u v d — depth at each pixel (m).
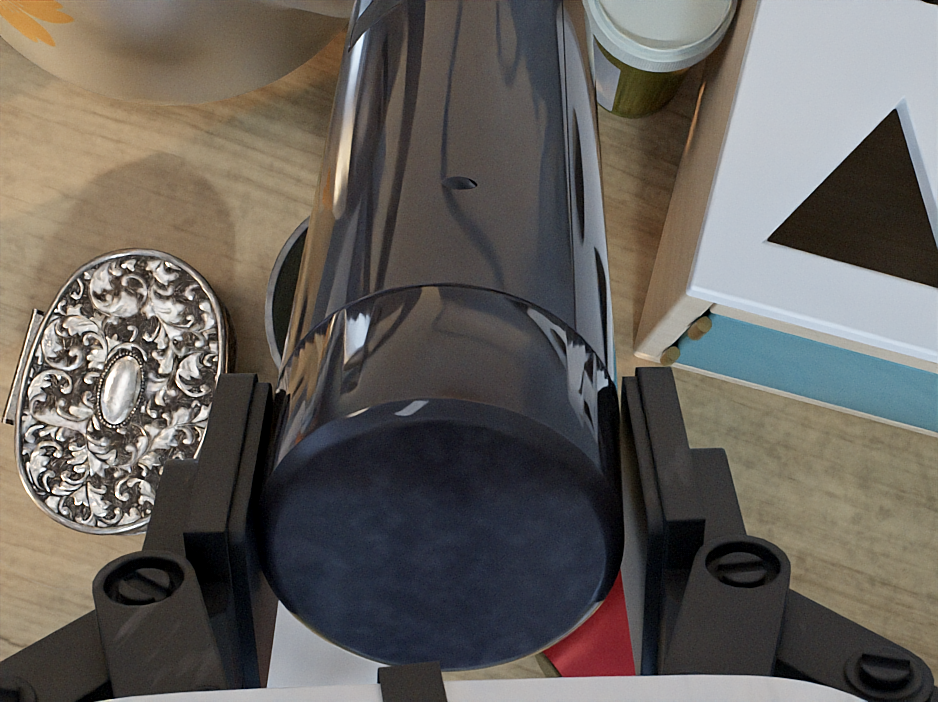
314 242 0.245
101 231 0.531
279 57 0.506
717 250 0.414
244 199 0.537
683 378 0.547
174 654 0.182
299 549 0.211
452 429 0.199
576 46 0.300
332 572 0.213
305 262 0.245
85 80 0.503
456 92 0.260
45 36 0.478
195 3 0.452
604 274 0.250
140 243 0.532
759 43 0.419
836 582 0.547
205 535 0.197
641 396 0.228
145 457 0.497
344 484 0.204
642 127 0.553
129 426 0.497
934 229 0.427
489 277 0.220
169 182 0.535
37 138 0.532
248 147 0.538
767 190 0.416
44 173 0.531
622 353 0.546
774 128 0.418
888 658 0.191
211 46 0.480
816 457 0.550
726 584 0.195
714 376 0.543
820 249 0.546
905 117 0.426
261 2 0.467
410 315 0.212
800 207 0.547
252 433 0.217
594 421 0.213
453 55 0.271
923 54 0.424
